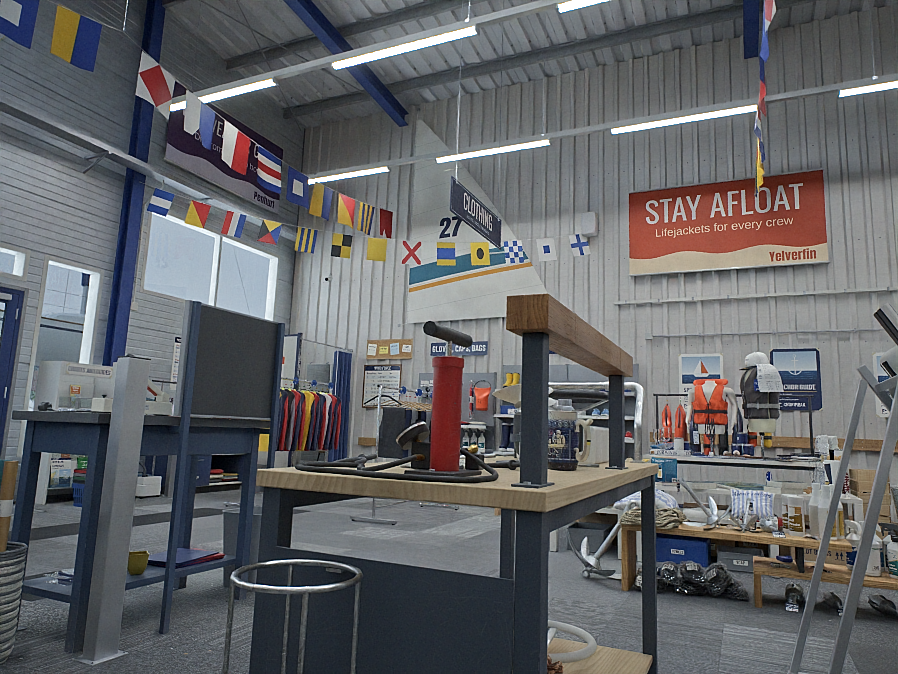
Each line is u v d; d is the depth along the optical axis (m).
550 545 4.785
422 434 1.194
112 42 7.566
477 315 8.883
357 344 9.741
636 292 8.061
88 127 7.250
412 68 9.111
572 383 2.267
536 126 9.033
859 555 1.712
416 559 4.302
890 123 7.143
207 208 7.721
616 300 8.121
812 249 7.194
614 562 4.455
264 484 1.117
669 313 7.847
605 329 8.156
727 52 8.012
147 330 7.883
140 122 7.706
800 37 7.677
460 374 1.183
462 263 9.068
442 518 6.362
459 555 4.497
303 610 0.842
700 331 7.628
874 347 6.852
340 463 1.266
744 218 7.565
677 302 7.827
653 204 8.048
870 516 1.715
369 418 9.458
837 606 3.355
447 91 9.590
